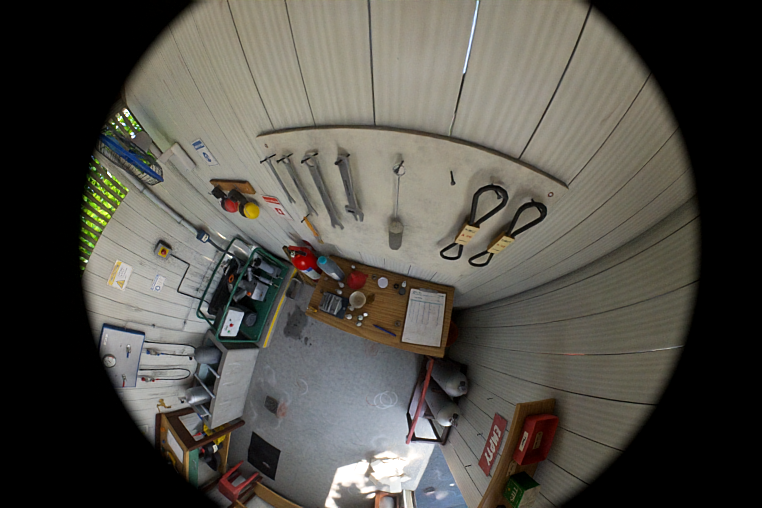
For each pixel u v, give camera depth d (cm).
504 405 44.8
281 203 57.7
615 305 18.5
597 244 24.9
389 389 121.8
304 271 91.1
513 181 22.9
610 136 8.2
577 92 7.5
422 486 55.9
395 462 73.7
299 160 32.6
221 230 109.0
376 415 106.8
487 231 36.8
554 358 34.4
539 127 14.7
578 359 24.5
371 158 28.6
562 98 9.5
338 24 9.4
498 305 88.4
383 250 64.6
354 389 120.6
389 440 91.5
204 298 93.3
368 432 96.1
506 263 50.2
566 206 22.7
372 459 77.4
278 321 150.4
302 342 141.6
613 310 18.8
